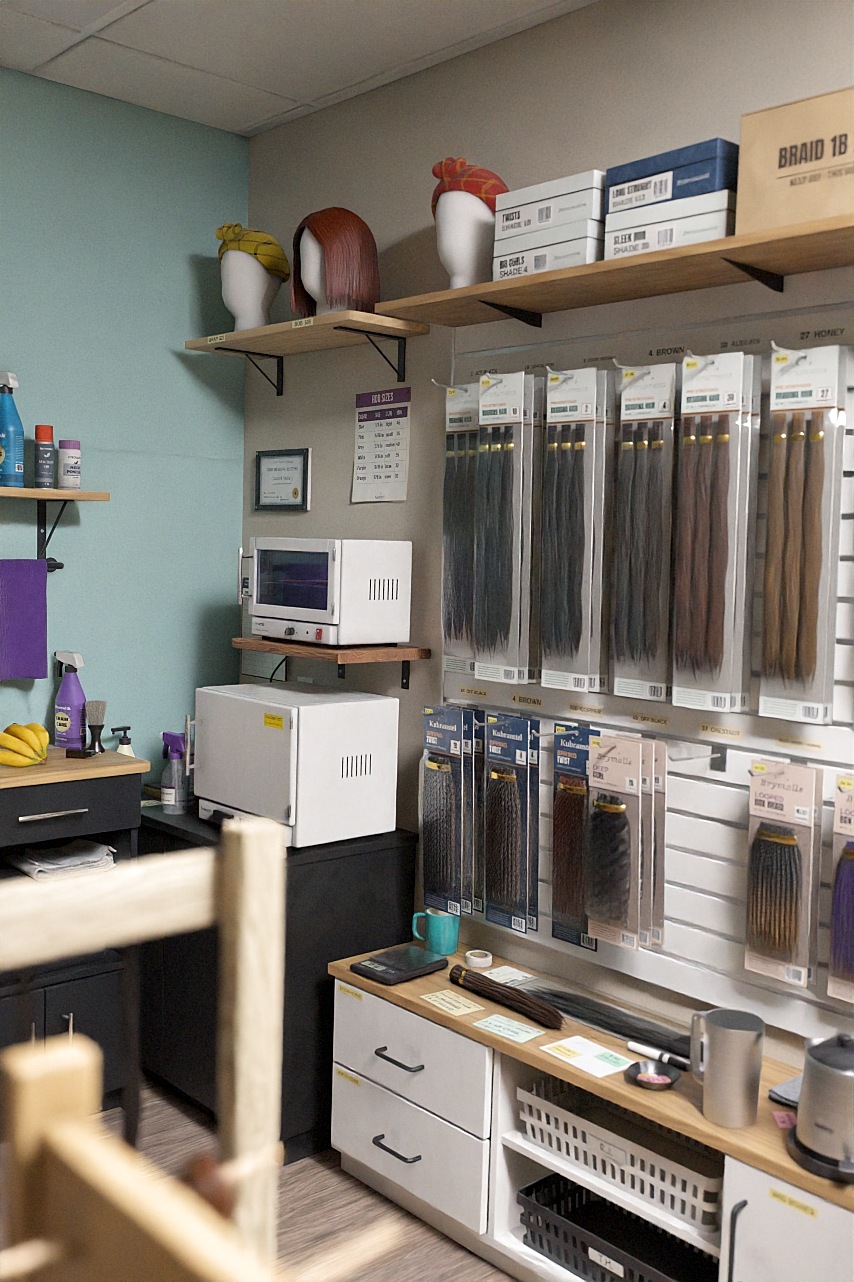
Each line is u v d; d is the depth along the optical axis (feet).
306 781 9.319
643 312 8.242
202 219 11.398
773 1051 7.759
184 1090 10.153
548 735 8.479
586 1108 8.473
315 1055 9.570
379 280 10.054
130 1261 1.770
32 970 3.142
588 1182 7.538
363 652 9.525
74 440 10.349
